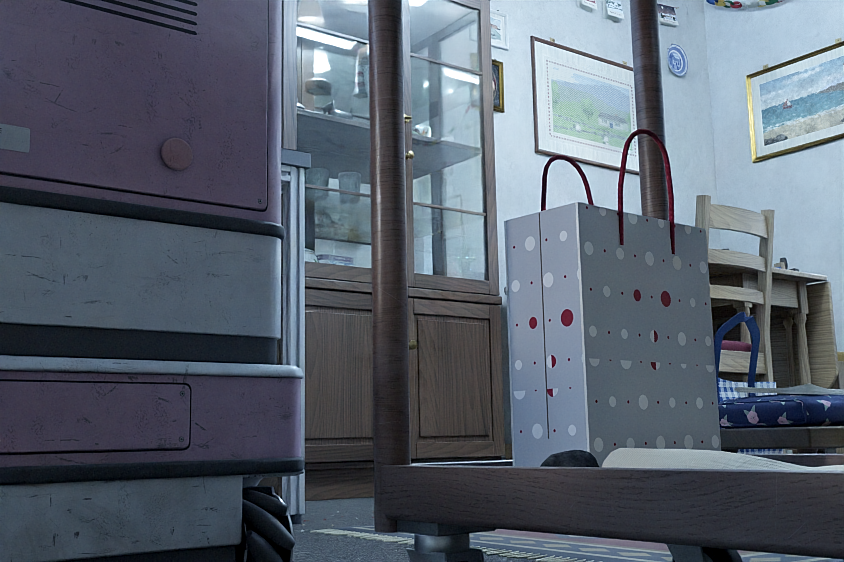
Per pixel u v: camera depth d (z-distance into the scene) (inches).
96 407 36.12
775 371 148.67
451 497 27.58
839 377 142.31
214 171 40.95
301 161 85.49
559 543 59.72
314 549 61.14
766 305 126.80
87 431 35.79
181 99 40.49
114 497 36.27
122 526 36.31
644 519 22.07
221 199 40.97
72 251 36.90
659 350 32.89
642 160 40.83
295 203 84.96
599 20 177.21
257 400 40.37
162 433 37.54
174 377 38.28
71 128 37.44
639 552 54.27
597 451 30.13
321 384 114.67
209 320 39.97
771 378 125.95
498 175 156.28
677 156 185.56
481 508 26.52
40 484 34.73
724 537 20.38
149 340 38.44
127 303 37.94
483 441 128.36
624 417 31.20
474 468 26.89
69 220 37.00
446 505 27.72
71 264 36.81
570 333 30.91
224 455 39.12
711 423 34.25
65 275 36.61
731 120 190.32
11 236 35.61
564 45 170.43
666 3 190.35
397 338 31.05
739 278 134.45
